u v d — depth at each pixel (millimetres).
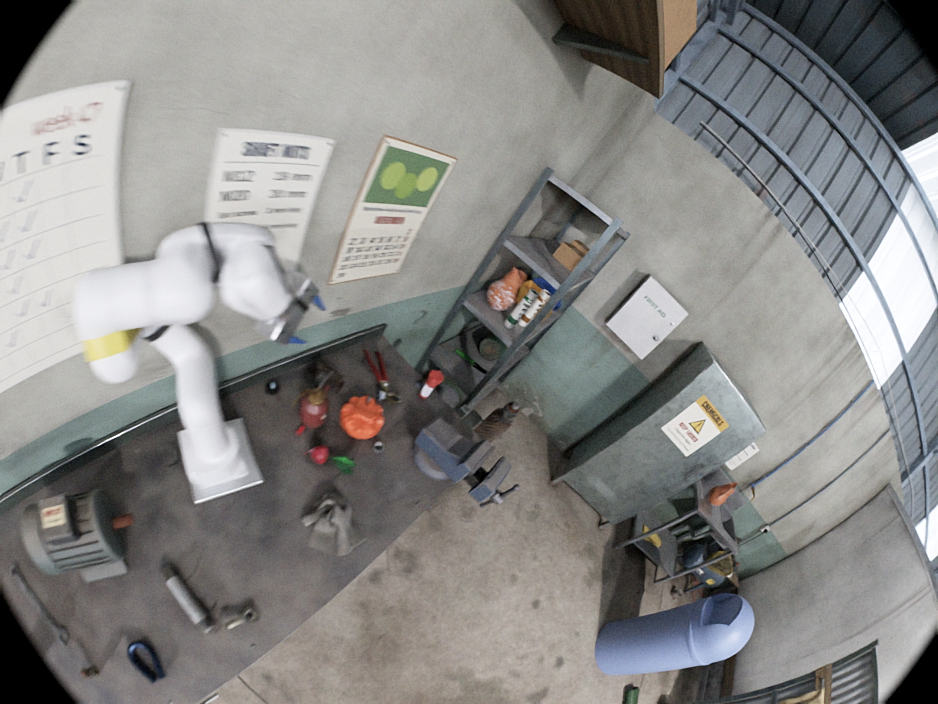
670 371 1944
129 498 307
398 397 981
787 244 1246
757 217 1320
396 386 1019
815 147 911
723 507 1841
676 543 2169
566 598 1570
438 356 1780
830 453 1279
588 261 1167
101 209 154
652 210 1703
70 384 196
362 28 273
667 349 1934
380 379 972
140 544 268
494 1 341
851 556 806
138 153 164
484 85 554
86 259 164
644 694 1046
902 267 646
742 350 1628
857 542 833
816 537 1361
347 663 791
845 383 1149
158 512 346
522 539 1790
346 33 266
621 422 2064
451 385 2282
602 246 1118
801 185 1102
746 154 1289
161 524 335
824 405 1291
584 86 789
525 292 1785
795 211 1202
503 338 1488
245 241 292
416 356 1726
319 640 817
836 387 1206
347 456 750
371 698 693
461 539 1596
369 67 350
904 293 681
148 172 197
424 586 1281
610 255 1892
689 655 817
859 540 822
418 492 790
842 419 1190
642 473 1838
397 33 318
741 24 759
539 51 539
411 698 766
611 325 1963
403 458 843
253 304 302
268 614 365
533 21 434
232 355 597
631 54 441
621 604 1678
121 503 284
